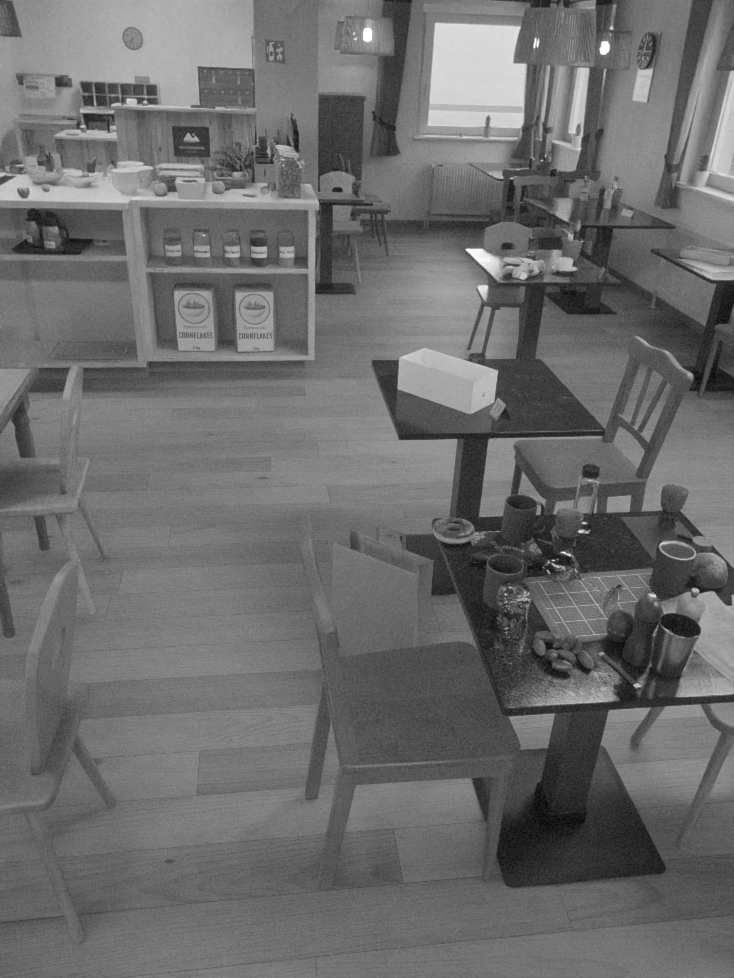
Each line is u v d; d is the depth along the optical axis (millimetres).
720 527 3599
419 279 7276
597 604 1803
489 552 1960
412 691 1959
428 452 4159
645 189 6938
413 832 2140
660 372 2945
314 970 1815
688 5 6202
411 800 2230
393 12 8245
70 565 1715
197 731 2423
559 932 1915
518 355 4958
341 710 1662
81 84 11155
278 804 2202
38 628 1522
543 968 1839
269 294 4871
